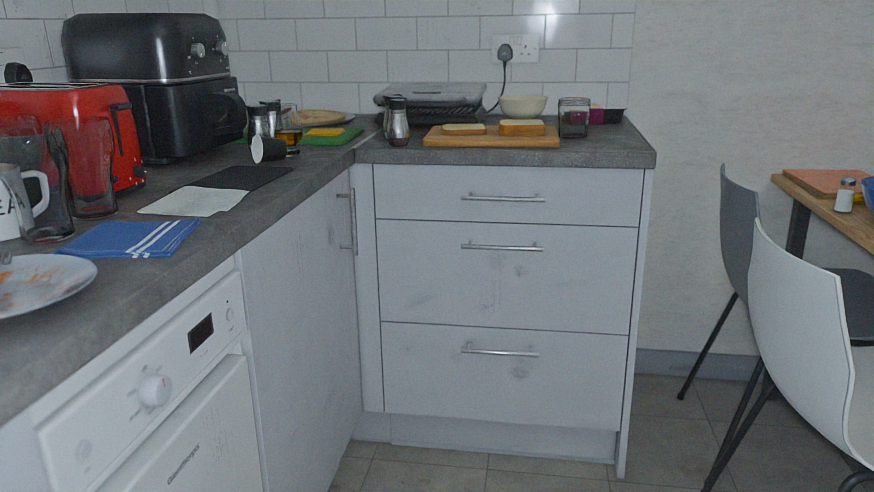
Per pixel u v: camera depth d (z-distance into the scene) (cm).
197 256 87.1
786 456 187.3
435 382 177.9
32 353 61.0
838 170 193.6
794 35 190.0
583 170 152.7
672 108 201.6
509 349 171.1
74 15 134.7
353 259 169.1
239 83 219.8
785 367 122.3
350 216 164.9
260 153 143.5
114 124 111.6
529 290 164.7
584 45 198.9
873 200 144.6
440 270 166.7
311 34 210.7
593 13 195.6
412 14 203.8
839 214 157.6
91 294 74.1
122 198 114.7
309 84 216.2
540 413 176.0
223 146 161.8
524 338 169.3
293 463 131.8
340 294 159.0
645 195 152.3
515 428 186.3
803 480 177.7
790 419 204.3
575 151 149.6
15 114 105.9
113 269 81.5
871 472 115.3
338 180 154.0
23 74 130.8
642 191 153.2
